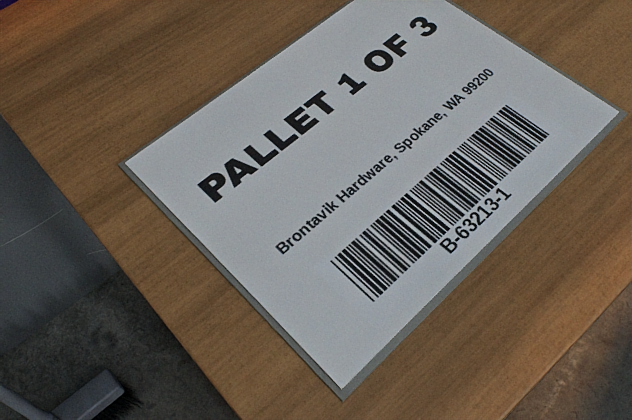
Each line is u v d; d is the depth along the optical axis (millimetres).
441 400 337
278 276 371
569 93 436
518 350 350
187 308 369
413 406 336
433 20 476
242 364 351
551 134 418
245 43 478
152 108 448
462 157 411
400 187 401
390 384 342
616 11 484
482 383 341
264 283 369
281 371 348
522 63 451
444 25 473
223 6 500
